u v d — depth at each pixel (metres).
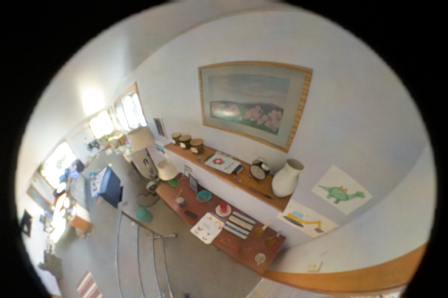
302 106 0.299
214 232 1.038
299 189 0.591
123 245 1.500
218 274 1.380
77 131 2.092
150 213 1.869
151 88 0.685
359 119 0.180
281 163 0.565
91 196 2.152
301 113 0.322
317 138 0.358
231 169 0.635
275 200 0.540
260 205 0.944
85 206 1.723
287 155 0.511
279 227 0.983
